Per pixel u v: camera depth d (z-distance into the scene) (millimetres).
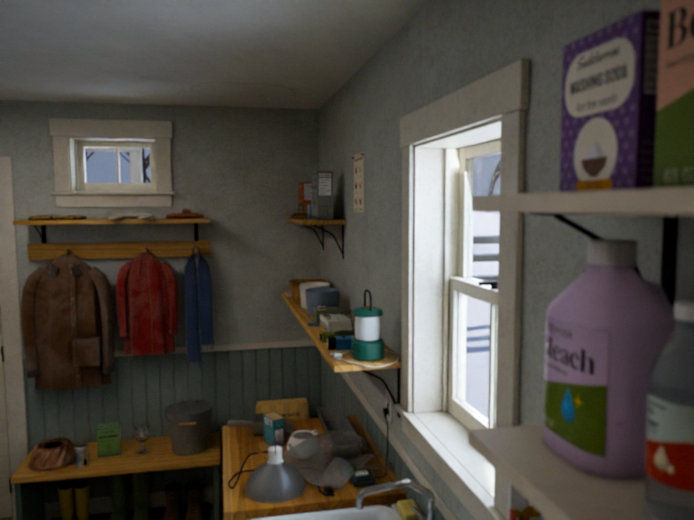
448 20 1586
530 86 1179
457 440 1728
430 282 1928
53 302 3286
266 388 3734
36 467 3148
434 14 1686
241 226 3612
